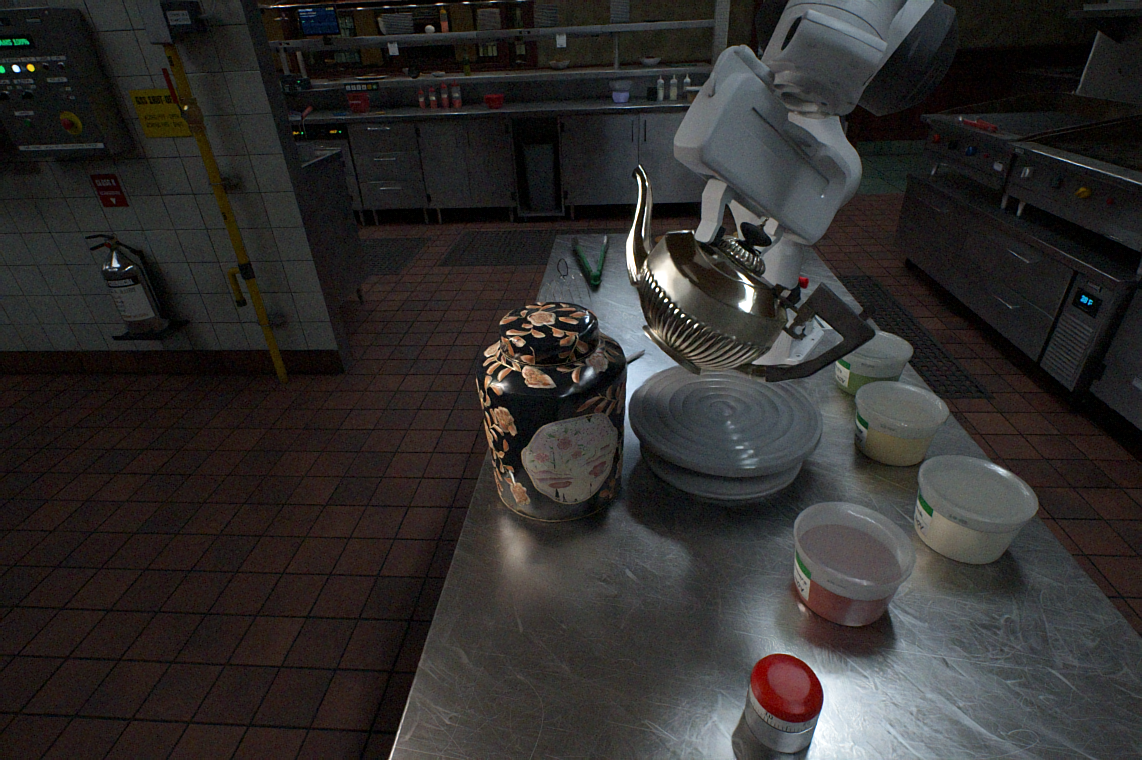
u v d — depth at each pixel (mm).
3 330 3029
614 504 802
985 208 2957
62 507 2211
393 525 2058
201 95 2373
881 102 563
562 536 755
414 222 5405
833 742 527
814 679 516
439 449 2424
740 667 592
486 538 758
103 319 2952
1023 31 6371
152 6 2111
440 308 3677
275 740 1439
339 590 1824
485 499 821
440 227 5229
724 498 798
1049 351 2482
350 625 1714
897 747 521
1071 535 1891
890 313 3335
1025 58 6487
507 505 804
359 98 4996
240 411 2740
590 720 553
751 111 450
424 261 4457
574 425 693
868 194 5586
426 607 1756
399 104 5493
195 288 2825
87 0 2226
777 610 647
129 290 2653
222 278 2788
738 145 454
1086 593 650
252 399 2828
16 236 2751
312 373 3025
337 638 1678
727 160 453
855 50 409
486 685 587
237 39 2259
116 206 2637
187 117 2289
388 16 5043
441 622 652
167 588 1859
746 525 758
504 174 5000
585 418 694
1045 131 2718
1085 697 552
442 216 5543
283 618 1744
